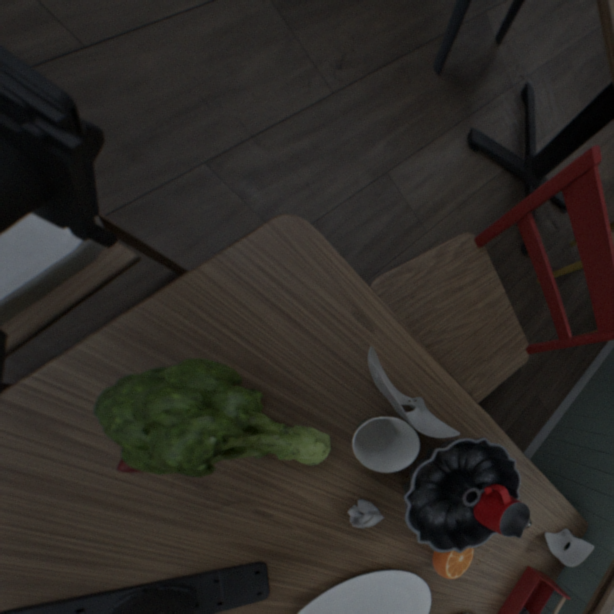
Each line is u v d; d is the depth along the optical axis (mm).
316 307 366
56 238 241
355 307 395
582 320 1722
